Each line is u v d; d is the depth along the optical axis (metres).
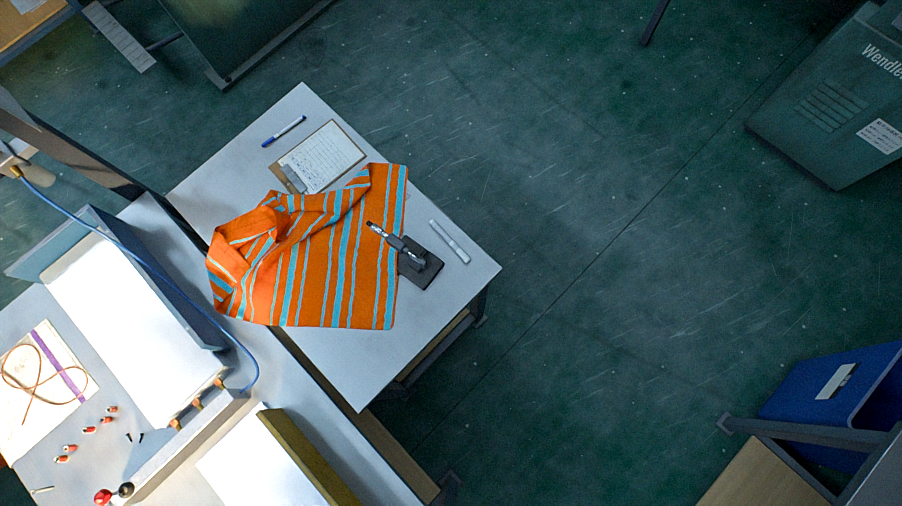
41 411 1.226
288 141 1.376
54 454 1.198
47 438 1.210
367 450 1.169
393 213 1.298
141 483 1.087
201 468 1.157
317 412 1.198
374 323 1.220
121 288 1.240
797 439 1.507
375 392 1.176
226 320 1.272
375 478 1.151
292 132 1.383
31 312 1.302
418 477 1.762
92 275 1.253
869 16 1.583
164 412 1.150
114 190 1.319
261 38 2.445
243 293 1.278
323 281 1.256
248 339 1.256
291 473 1.146
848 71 1.717
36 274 1.259
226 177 1.353
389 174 1.329
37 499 1.172
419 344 1.203
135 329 1.209
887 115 1.726
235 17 2.254
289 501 1.129
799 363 1.963
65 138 1.135
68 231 1.239
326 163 1.347
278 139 1.379
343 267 1.256
